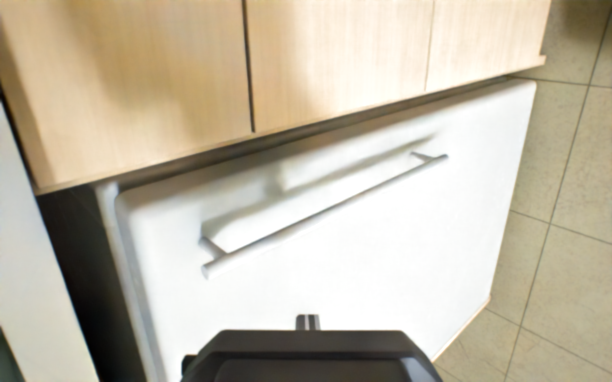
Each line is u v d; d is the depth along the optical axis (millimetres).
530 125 844
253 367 163
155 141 257
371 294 549
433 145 543
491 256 900
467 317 915
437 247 661
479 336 1110
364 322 560
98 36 216
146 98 244
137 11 226
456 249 727
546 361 982
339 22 338
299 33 312
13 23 190
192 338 344
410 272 616
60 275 217
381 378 157
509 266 979
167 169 350
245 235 351
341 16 338
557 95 789
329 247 445
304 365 165
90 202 340
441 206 622
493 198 787
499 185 789
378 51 386
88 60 216
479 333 1107
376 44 381
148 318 328
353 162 428
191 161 365
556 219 863
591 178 789
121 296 367
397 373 161
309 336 187
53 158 219
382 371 162
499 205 827
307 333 190
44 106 209
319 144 405
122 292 358
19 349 214
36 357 221
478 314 1090
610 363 871
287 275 409
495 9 530
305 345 178
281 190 365
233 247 345
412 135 496
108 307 447
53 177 222
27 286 207
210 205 315
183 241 307
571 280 878
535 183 873
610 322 845
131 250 300
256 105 304
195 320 340
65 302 223
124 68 230
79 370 242
